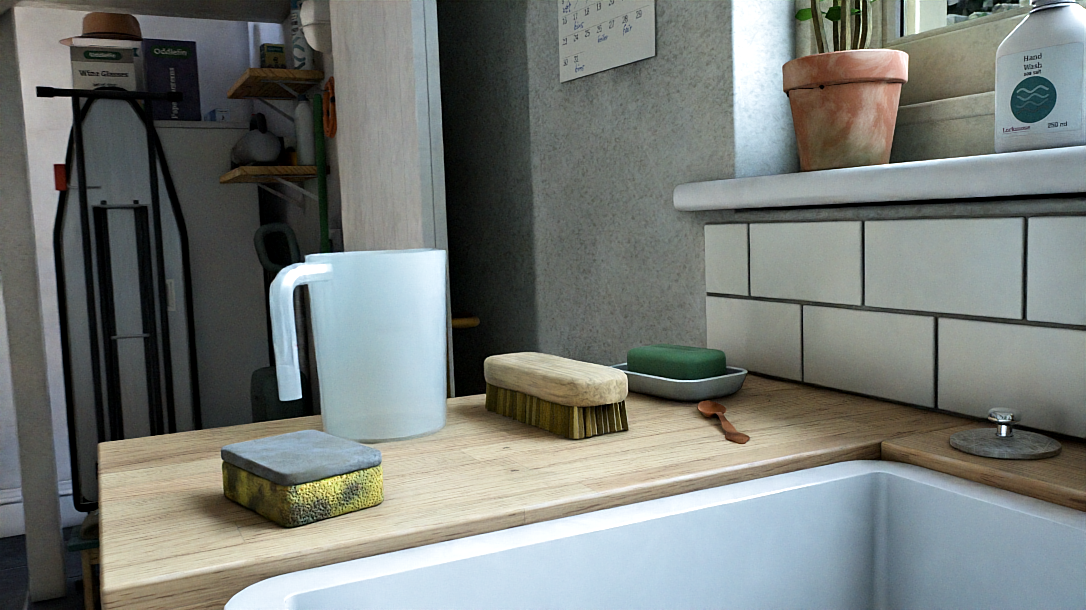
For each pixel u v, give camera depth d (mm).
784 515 575
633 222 1126
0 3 2434
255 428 762
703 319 1011
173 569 447
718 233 961
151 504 557
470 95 1567
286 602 433
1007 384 667
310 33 2246
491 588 485
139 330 2824
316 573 461
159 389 2821
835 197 786
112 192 2784
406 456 650
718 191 931
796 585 583
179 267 2873
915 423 694
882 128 799
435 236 1312
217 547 476
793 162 978
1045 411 642
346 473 522
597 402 675
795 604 583
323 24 2214
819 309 834
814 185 807
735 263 939
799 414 740
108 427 2790
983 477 572
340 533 491
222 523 515
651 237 1092
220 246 2973
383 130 1523
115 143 2785
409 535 494
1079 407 619
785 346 880
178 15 2793
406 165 1371
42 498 2664
